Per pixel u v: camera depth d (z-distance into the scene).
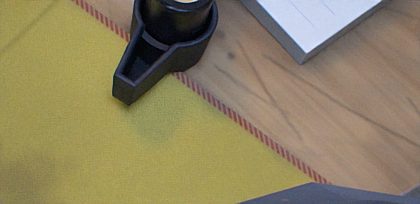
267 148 0.291
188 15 0.274
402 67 0.315
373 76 0.311
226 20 0.311
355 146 0.298
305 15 0.307
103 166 0.278
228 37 0.308
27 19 0.296
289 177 0.287
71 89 0.288
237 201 0.281
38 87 0.286
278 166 0.288
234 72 0.302
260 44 0.309
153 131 0.286
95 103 0.287
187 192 0.279
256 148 0.290
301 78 0.306
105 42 0.297
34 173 0.274
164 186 0.279
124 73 0.280
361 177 0.293
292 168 0.289
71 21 0.299
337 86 0.307
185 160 0.284
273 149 0.291
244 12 0.313
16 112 0.281
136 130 0.286
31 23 0.296
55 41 0.294
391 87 0.310
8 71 0.287
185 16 0.274
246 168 0.286
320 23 0.307
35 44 0.293
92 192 0.274
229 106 0.296
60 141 0.279
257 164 0.288
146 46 0.287
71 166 0.277
